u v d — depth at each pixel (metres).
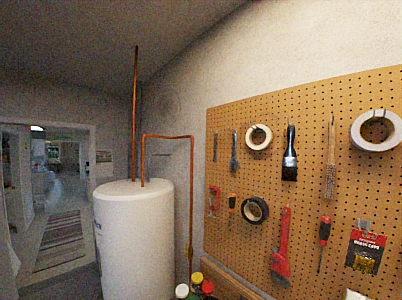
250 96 0.645
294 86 0.492
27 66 1.096
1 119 1.080
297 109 0.488
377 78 0.330
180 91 1.050
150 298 0.757
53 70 1.215
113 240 0.687
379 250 0.287
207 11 0.711
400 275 0.284
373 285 0.323
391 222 0.311
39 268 1.532
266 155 0.573
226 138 0.719
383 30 0.319
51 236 2.227
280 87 0.548
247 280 0.630
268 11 0.565
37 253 1.784
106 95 1.790
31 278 1.371
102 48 0.983
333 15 0.404
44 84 1.316
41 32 0.758
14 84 1.135
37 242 2.019
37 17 0.649
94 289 1.403
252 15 0.620
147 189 0.831
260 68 0.606
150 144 1.442
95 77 1.413
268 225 0.566
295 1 0.484
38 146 5.526
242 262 0.652
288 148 0.492
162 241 0.821
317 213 0.445
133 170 1.006
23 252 1.743
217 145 0.763
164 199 0.831
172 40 0.934
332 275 0.402
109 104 1.825
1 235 1.025
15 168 2.144
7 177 2.515
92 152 1.696
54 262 1.680
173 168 1.126
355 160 0.376
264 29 0.583
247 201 0.577
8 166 2.528
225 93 0.749
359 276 0.351
